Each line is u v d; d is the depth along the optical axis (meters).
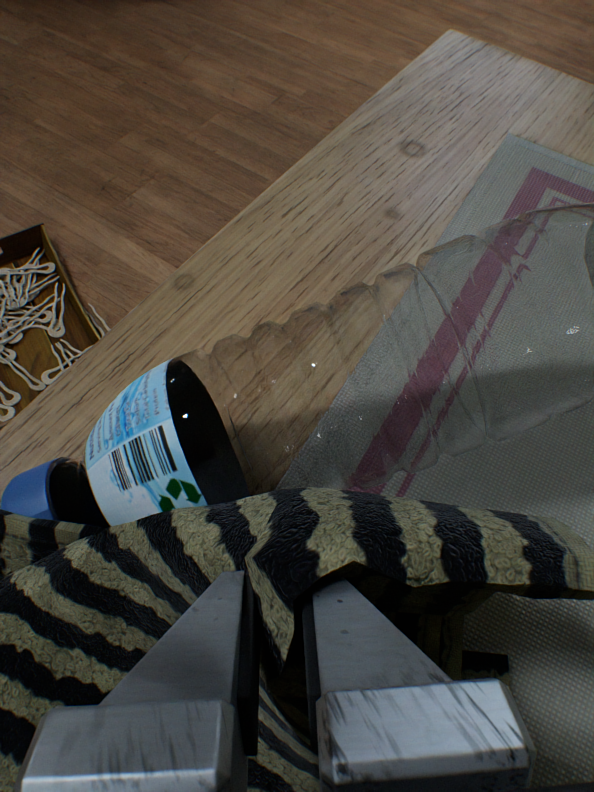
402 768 0.061
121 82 1.769
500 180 0.311
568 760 0.172
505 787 0.062
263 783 0.146
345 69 1.860
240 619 0.093
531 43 2.011
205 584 0.119
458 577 0.099
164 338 0.247
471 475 0.220
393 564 0.098
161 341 0.247
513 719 0.065
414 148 0.323
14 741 0.144
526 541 0.106
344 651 0.082
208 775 0.061
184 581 0.125
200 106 1.719
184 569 0.123
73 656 0.151
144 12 1.999
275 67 1.847
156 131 1.648
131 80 1.777
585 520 0.212
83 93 1.732
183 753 0.063
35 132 1.625
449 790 0.062
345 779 0.061
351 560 0.096
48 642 0.152
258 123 1.687
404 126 0.333
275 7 2.055
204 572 0.118
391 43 1.960
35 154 1.575
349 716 0.067
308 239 0.282
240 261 0.272
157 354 0.243
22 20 1.945
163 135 1.640
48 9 1.989
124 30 1.931
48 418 0.225
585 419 0.235
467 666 0.181
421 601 0.165
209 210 1.487
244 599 0.098
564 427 0.232
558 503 0.215
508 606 0.195
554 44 2.017
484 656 0.183
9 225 1.430
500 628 0.191
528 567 0.101
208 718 0.067
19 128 1.632
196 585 0.121
